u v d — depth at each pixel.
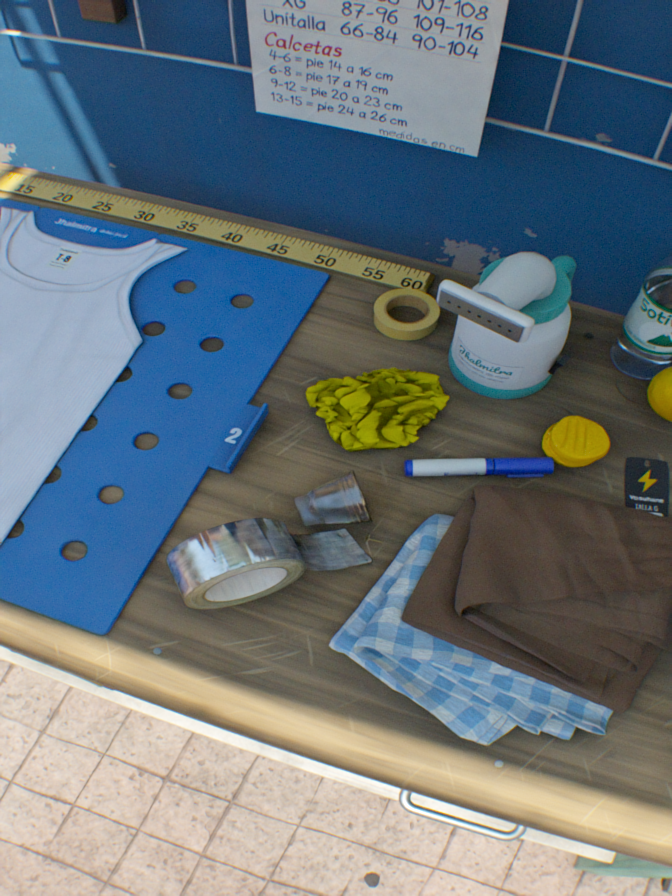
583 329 0.906
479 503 0.763
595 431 0.811
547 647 0.705
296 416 0.851
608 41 0.723
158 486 0.808
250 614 0.754
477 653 0.716
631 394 0.867
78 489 0.805
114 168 1.132
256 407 0.850
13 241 0.956
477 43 0.693
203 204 1.144
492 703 0.693
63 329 0.890
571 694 0.709
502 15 0.659
